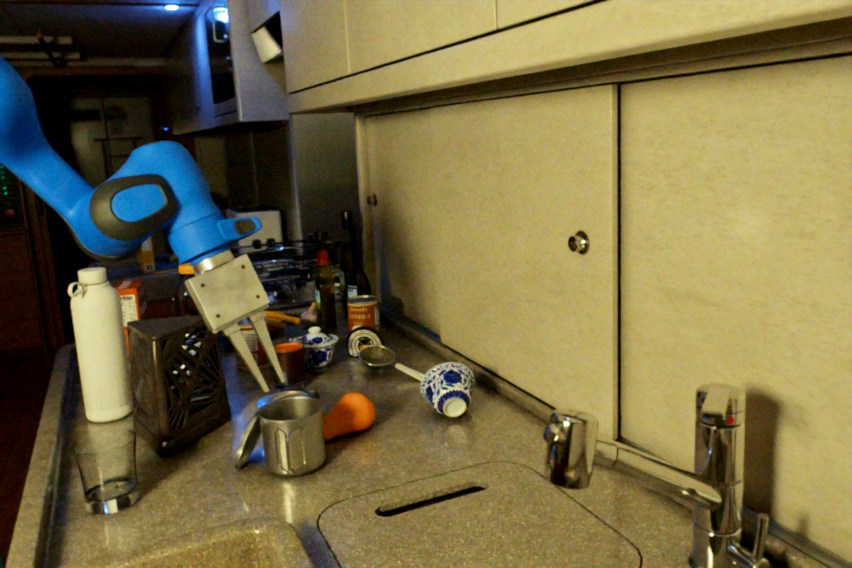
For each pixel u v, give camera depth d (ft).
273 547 2.756
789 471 2.671
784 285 2.592
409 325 5.919
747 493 2.871
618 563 2.681
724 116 2.749
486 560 2.740
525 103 3.885
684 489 2.343
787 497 2.694
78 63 16.180
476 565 2.711
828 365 2.468
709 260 2.907
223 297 3.448
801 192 2.483
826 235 2.415
